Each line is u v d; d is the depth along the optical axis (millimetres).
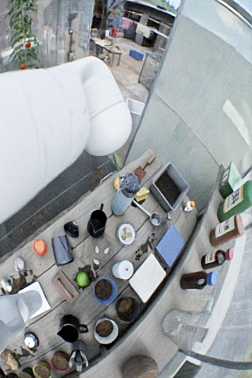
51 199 1552
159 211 812
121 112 137
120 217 755
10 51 1975
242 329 852
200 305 273
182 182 862
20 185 54
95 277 603
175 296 285
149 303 569
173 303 276
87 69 107
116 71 3370
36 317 461
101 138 140
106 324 477
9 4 1096
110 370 183
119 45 5136
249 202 271
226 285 364
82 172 1775
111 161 1928
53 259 603
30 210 1448
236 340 765
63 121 69
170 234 678
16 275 525
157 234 747
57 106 65
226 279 377
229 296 340
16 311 251
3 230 1277
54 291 539
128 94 2846
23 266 532
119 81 3082
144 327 245
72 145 85
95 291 543
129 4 4682
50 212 1487
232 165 481
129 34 6482
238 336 799
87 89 125
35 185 66
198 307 270
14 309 249
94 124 135
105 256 655
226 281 373
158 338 231
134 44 6015
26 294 392
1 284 481
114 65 3585
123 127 140
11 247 1228
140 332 238
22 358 326
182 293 289
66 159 85
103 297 534
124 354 208
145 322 251
